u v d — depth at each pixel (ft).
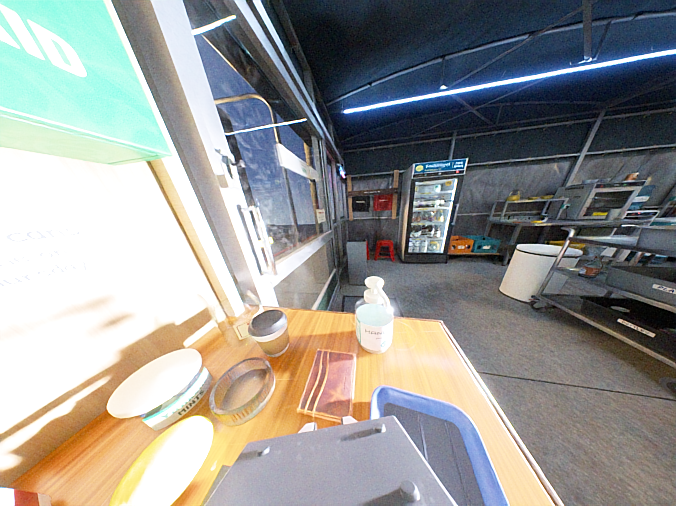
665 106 5.893
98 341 0.701
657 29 3.743
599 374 2.700
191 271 1.074
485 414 0.638
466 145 7.394
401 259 9.080
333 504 0.173
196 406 0.716
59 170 0.616
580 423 2.128
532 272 4.381
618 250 6.342
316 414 0.656
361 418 0.646
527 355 3.095
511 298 4.902
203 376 0.734
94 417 0.689
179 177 0.929
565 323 3.834
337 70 3.939
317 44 3.321
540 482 0.481
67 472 0.545
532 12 3.276
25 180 0.554
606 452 1.876
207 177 1.133
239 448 0.580
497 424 0.607
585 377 2.666
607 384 2.551
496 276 6.419
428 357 0.889
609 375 2.677
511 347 3.281
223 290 1.215
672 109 5.780
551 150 6.962
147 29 0.841
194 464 0.491
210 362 0.928
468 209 8.490
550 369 2.820
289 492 0.191
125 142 0.541
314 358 0.908
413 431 0.592
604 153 6.658
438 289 5.668
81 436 0.636
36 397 0.570
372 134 7.923
